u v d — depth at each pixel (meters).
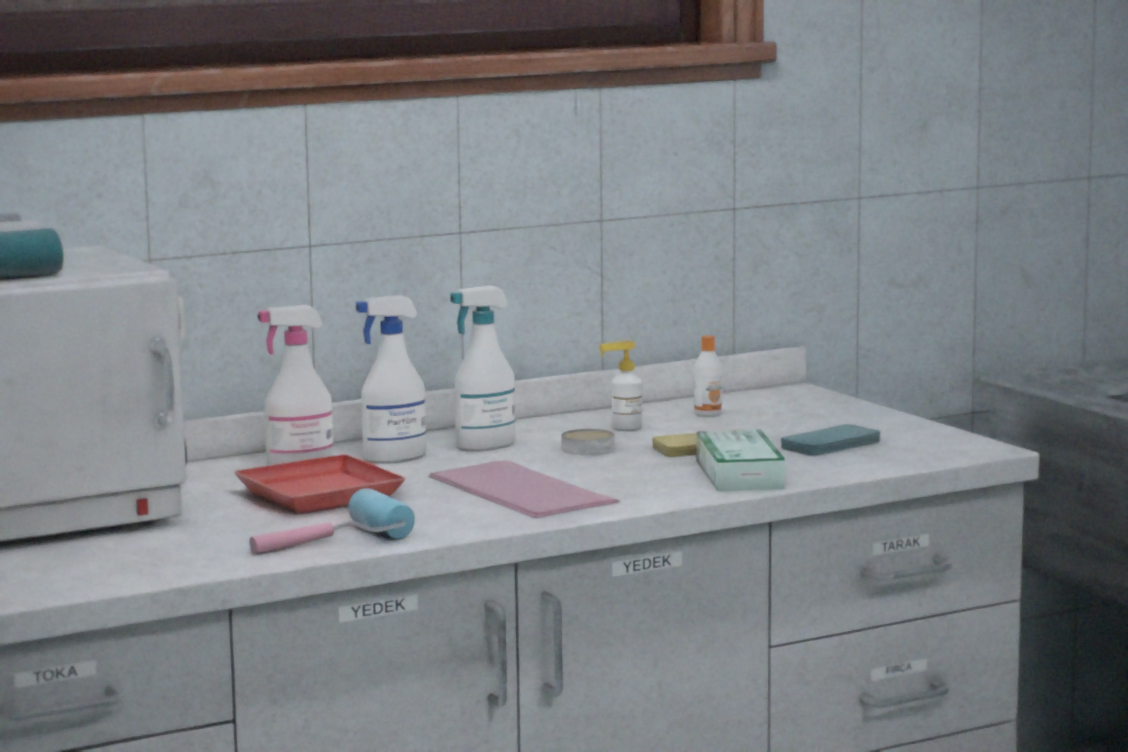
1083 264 4.366
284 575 3.013
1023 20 4.206
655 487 3.396
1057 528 3.980
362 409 3.554
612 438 3.612
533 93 3.770
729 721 3.420
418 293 3.733
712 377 3.824
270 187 3.586
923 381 4.236
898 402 4.217
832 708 3.505
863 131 4.083
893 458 3.548
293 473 3.432
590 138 3.832
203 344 3.578
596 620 3.283
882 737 3.559
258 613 3.038
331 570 3.044
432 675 3.175
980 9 4.157
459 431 3.625
